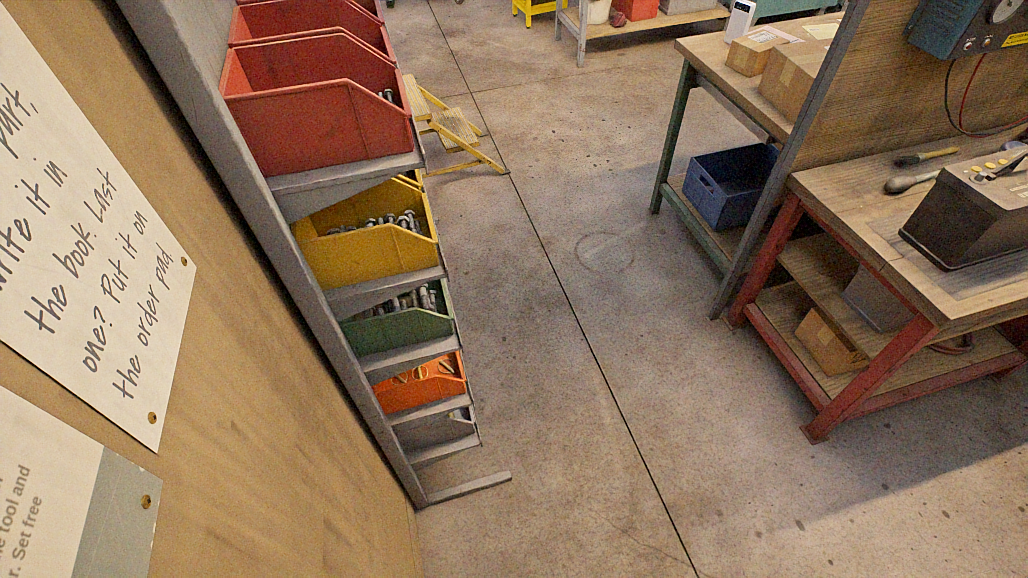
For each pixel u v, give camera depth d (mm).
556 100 3318
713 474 1685
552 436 1787
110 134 417
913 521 1574
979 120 1617
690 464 1709
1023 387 1866
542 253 2389
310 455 729
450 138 2507
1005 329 1841
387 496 1240
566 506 1629
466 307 2184
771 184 1558
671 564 1512
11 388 267
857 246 1359
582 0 3271
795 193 1529
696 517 1597
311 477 710
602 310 2155
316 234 934
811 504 1614
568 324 2110
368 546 936
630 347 2027
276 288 759
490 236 2476
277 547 544
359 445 1066
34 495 263
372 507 1047
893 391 1695
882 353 1383
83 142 376
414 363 1069
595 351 2018
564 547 1550
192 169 561
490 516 1615
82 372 318
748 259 2058
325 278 846
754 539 1551
